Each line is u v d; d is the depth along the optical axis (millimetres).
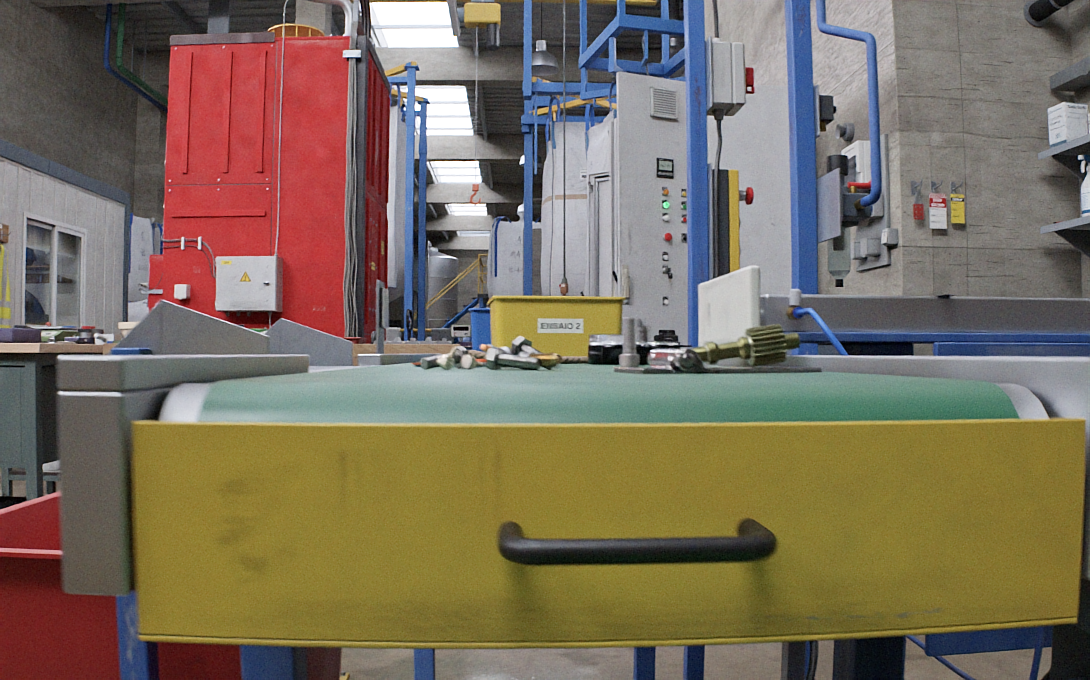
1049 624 364
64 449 347
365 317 4990
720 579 359
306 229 4798
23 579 710
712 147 4355
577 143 9009
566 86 8786
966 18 3471
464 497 356
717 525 359
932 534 362
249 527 353
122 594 348
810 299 883
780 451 360
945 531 363
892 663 621
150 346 692
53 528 968
